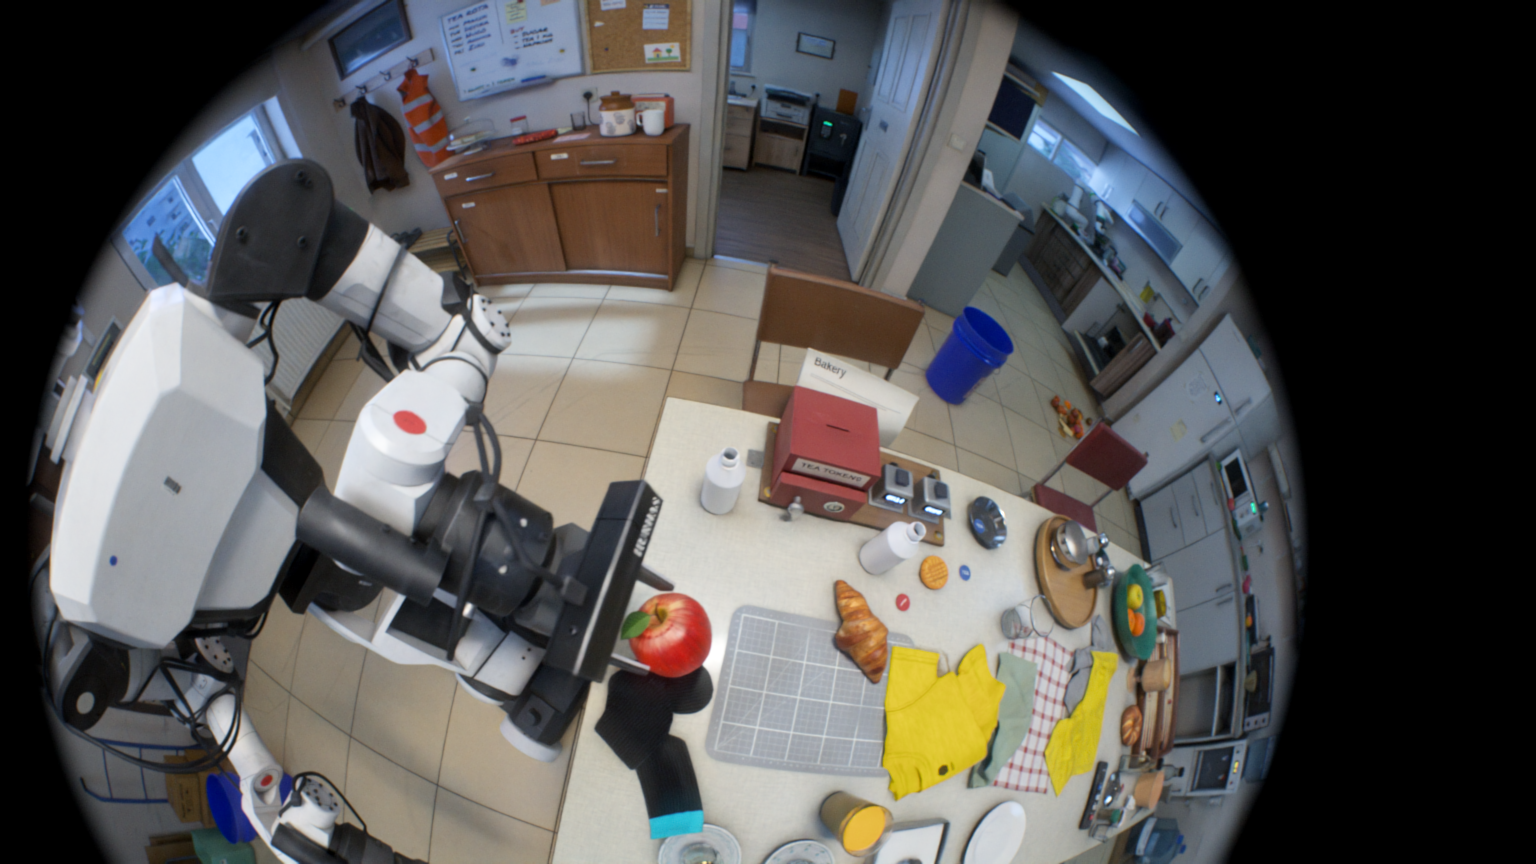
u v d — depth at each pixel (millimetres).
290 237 124
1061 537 498
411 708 1167
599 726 473
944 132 691
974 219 1133
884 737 477
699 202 1510
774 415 949
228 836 542
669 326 1679
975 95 411
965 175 933
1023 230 1596
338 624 402
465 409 250
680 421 636
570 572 246
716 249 1915
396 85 614
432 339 334
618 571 224
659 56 714
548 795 1093
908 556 464
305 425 1590
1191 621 748
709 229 1679
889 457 605
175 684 169
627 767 477
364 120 720
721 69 761
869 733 480
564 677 1034
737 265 1858
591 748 485
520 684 651
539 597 269
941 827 409
